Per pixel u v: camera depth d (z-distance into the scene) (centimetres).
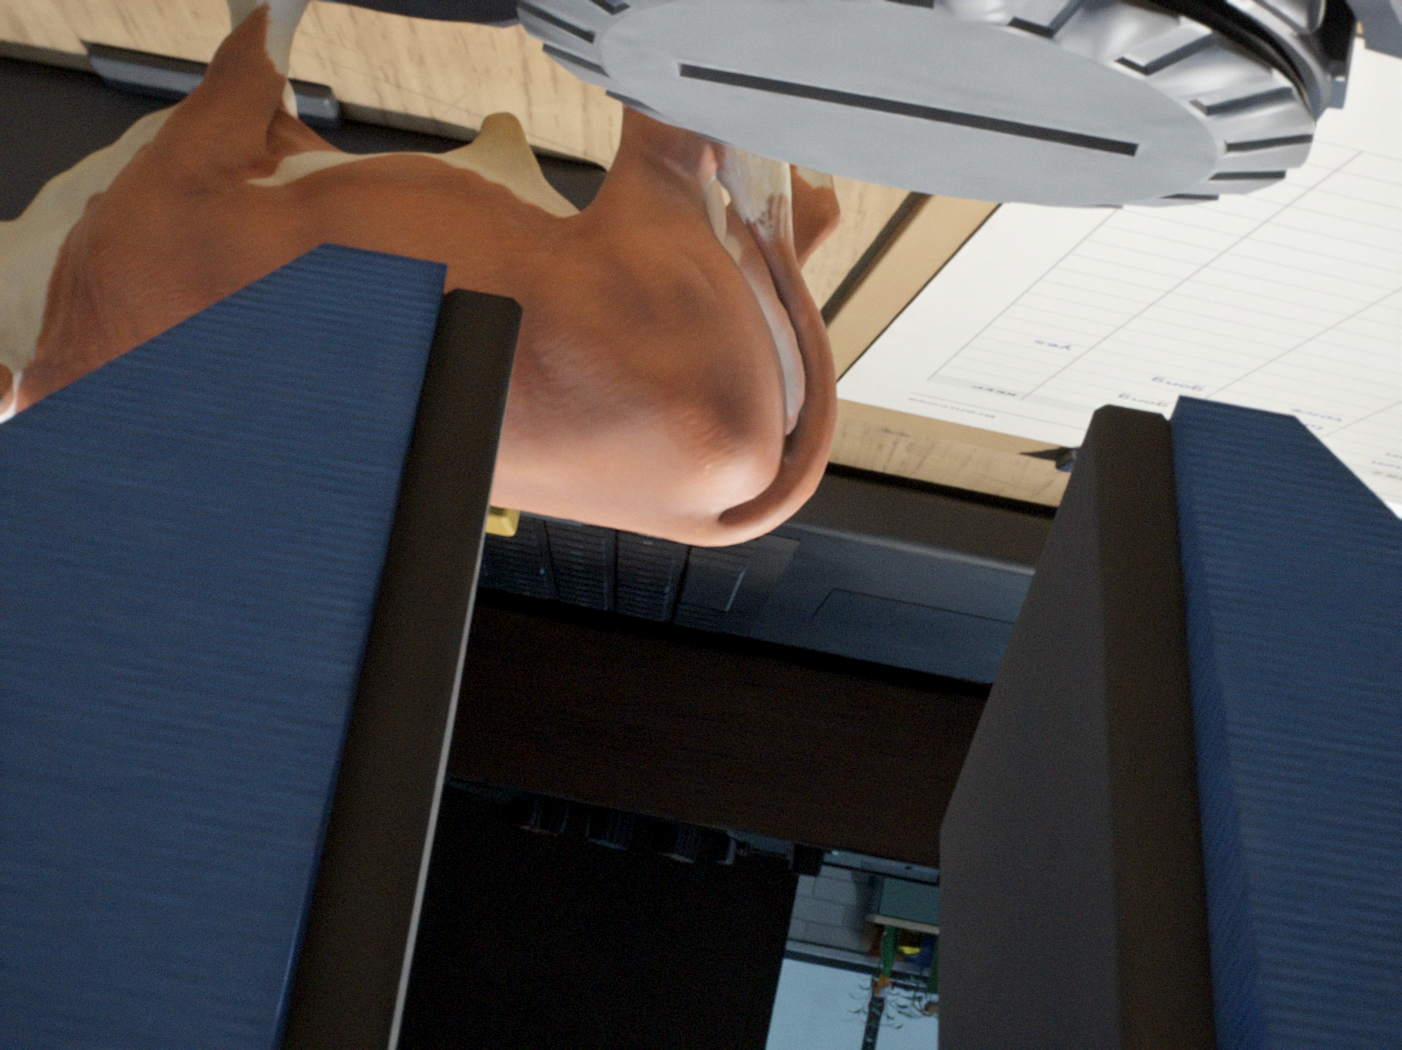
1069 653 6.9
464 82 42.8
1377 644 6.4
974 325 50.7
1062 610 7.0
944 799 120.9
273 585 5.9
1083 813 6.4
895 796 121.0
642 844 177.6
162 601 5.8
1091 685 6.5
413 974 176.3
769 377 34.1
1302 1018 5.4
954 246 45.7
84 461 6.1
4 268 36.1
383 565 6.2
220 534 6.0
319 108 44.8
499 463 34.4
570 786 121.6
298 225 34.7
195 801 5.3
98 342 35.6
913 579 76.9
